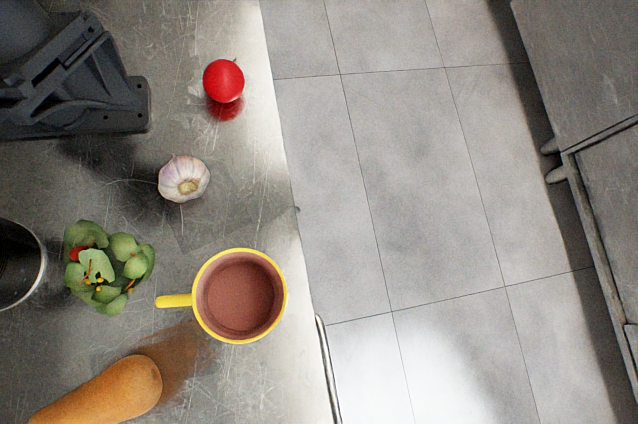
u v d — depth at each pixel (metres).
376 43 1.634
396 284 1.407
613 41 1.212
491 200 1.554
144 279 0.457
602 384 1.453
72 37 0.291
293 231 0.503
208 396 0.441
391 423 1.293
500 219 1.541
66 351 0.427
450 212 1.510
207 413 0.437
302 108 1.506
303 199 1.422
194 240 0.479
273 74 1.518
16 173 0.461
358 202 1.455
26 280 0.413
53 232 0.453
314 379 0.465
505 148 1.623
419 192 1.507
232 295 0.459
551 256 1.543
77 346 0.430
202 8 0.555
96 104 0.337
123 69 0.354
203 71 0.533
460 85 1.658
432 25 1.709
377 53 1.623
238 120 0.525
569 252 1.561
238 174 0.508
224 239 0.485
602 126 1.293
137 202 0.478
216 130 0.516
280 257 0.492
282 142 0.528
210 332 0.364
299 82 1.530
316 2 1.632
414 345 1.367
